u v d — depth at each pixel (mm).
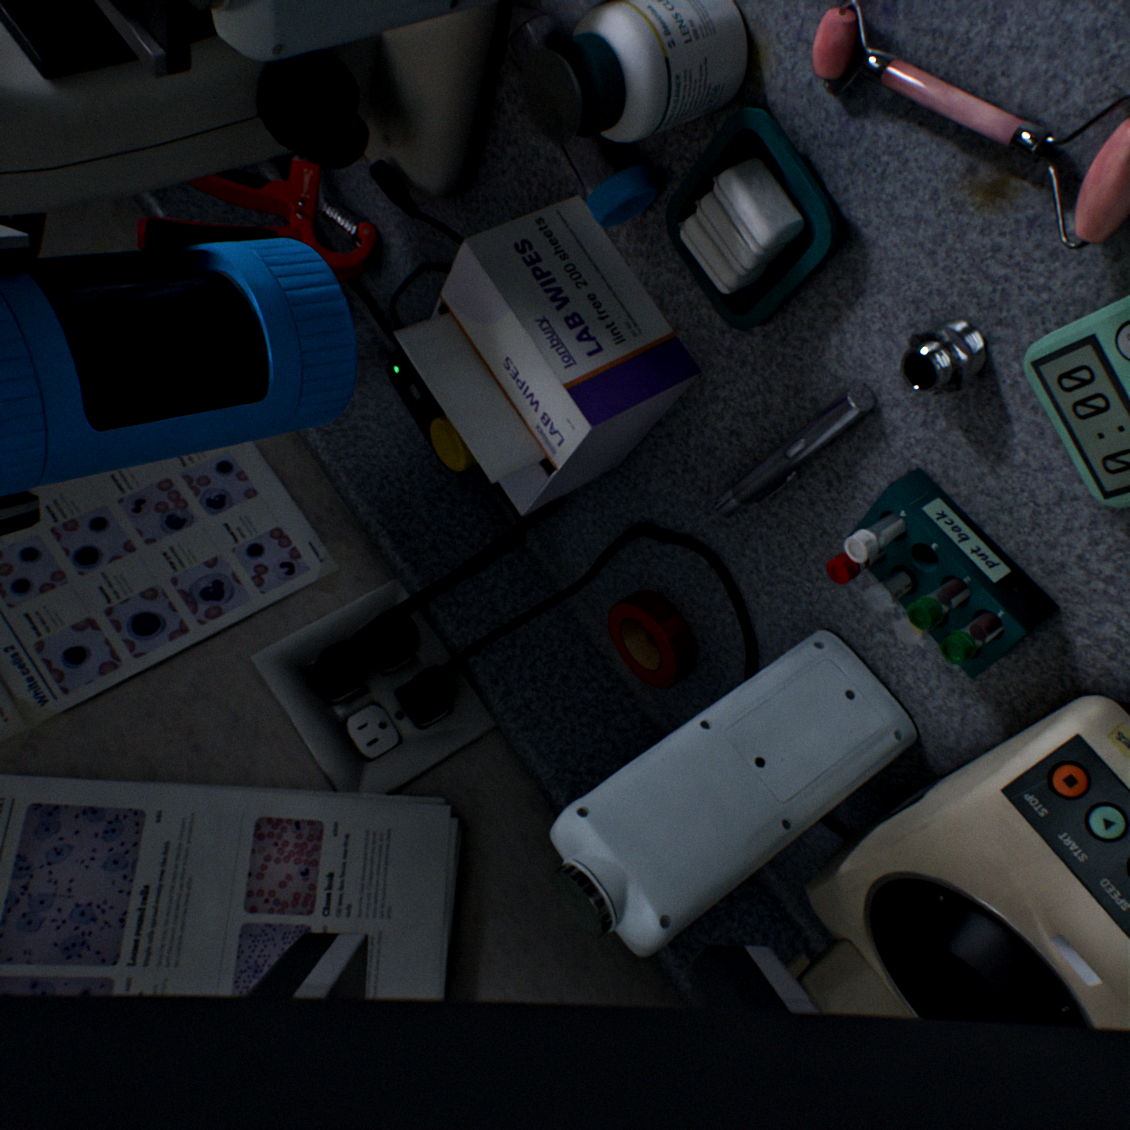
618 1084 65
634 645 796
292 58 619
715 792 573
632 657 793
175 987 683
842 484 584
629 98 486
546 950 773
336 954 126
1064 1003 511
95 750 741
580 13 581
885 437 547
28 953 669
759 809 573
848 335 537
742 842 563
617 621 787
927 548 540
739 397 615
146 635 778
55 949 673
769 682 614
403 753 793
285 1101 62
